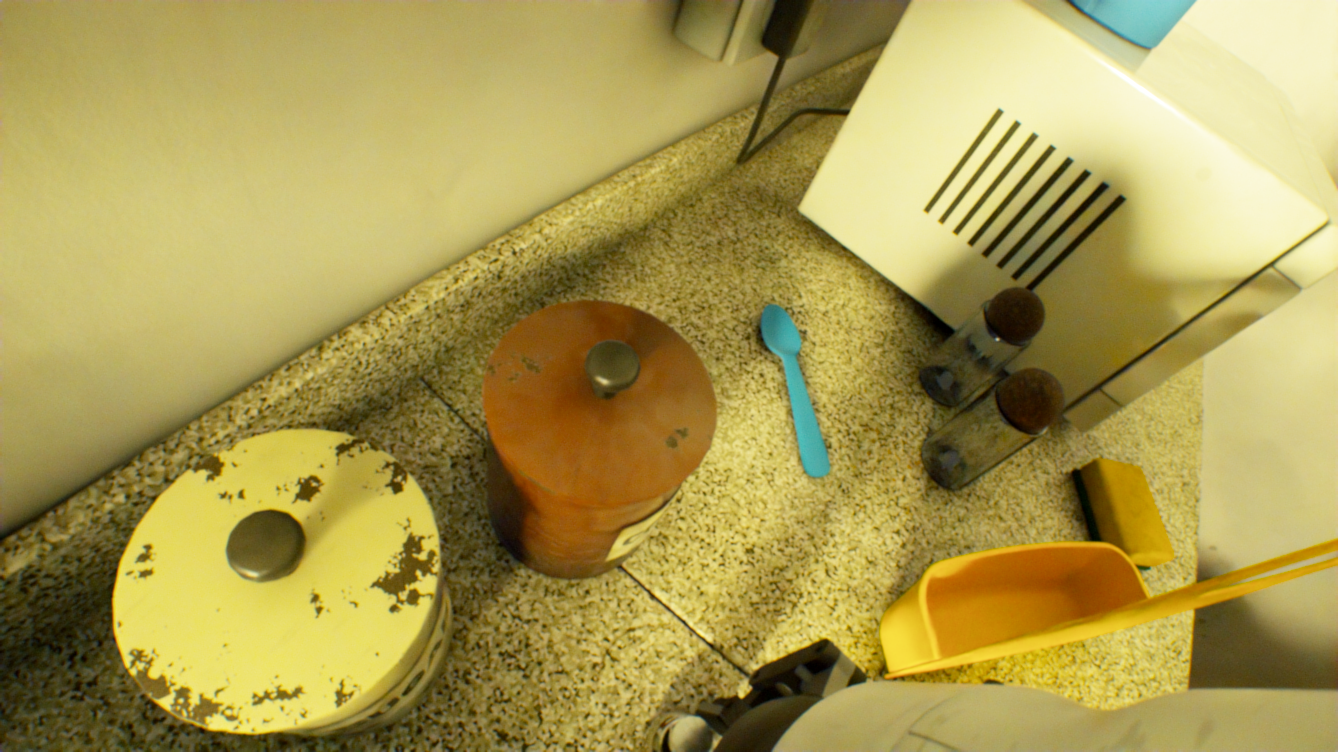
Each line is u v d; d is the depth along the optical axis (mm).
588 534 275
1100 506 475
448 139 291
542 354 269
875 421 480
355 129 241
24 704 231
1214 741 65
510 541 321
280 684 170
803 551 397
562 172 398
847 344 521
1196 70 457
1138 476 490
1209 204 372
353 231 279
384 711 230
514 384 256
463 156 308
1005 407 392
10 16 128
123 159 172
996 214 469
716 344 477
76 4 138
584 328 284
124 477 238
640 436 260
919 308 581
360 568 197
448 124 284
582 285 471
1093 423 517
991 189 460
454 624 310
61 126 152
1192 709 73
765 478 420
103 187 172
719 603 360
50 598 230
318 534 198
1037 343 510
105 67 152
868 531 420
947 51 421
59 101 148
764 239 569
